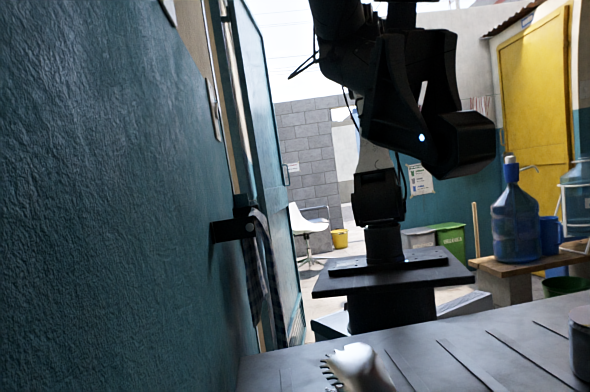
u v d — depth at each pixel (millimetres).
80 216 176
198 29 793
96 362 169
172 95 428
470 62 3659
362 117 425
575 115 2794
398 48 365
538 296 2996
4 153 129
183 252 365
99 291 184
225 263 646
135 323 222
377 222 666
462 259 3574
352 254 5623
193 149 511
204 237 487
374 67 396
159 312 268
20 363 121
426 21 3568
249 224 551
